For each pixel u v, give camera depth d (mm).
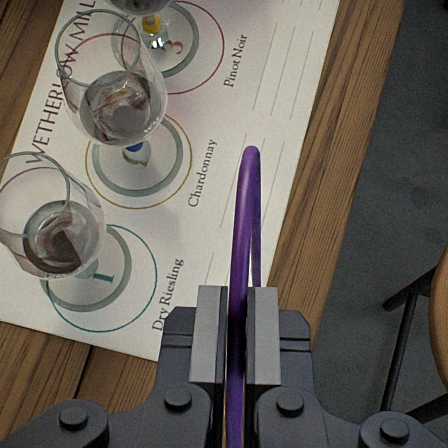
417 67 1693
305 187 596
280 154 601
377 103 610
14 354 577
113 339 574
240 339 192
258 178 259
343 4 631
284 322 188
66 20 637
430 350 1549
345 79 616
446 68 1690
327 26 625
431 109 1669
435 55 1698
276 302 187
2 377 573
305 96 611
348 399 1535
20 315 581
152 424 152
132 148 580
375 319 1569
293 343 181
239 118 610
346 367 1550
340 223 588
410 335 1558
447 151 1645
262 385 163
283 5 631
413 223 1612
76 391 572
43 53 634
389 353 1552
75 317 579
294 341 182
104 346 573
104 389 568
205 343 174
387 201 1626
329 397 1538
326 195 594
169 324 187
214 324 180
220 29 629
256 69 619
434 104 1671
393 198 1627
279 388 161
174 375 172
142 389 566
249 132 607
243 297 189
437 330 821
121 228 593
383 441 149
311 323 571
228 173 599
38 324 579
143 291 581
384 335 1561
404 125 1663
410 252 1598
